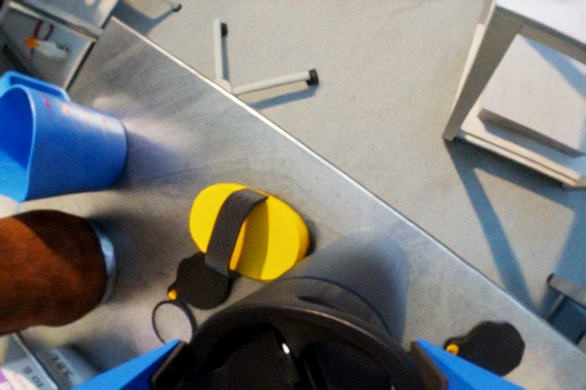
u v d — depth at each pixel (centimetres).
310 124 126.7
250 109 37.0
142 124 40.2
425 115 117.8
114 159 38.4
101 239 39.1
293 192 35.8
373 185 121.4
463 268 31.9
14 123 32.6
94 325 41.9
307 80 122.4
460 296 31.9
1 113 30.3
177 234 38.7
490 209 112.3
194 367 11.9
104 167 37.2
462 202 114.6
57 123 29.8
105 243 39.6
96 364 41.9
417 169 118.2
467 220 114.1
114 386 7.0
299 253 32.7
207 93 38.2
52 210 35.6
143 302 39.8
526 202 109.4
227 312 11.2
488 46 41.6
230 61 134.5
